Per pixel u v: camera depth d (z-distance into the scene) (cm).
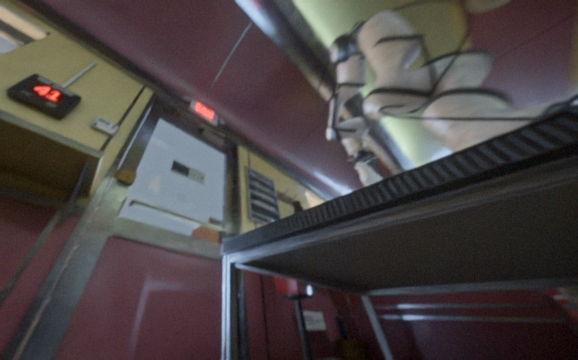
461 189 28.1
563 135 21.2
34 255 64.4
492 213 35.8
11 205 67.4
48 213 72.7
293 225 44.3
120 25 151.3
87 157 63.5
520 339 89.7
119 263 82.9
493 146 25.1
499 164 23.8
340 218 37.1
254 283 117.1
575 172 21.7
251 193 163.8
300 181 247.0
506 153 24.0
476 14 166.6
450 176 26.9
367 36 58.9
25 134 56.2
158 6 152.1
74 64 118.1
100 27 145.5
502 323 94.8
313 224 40.2
